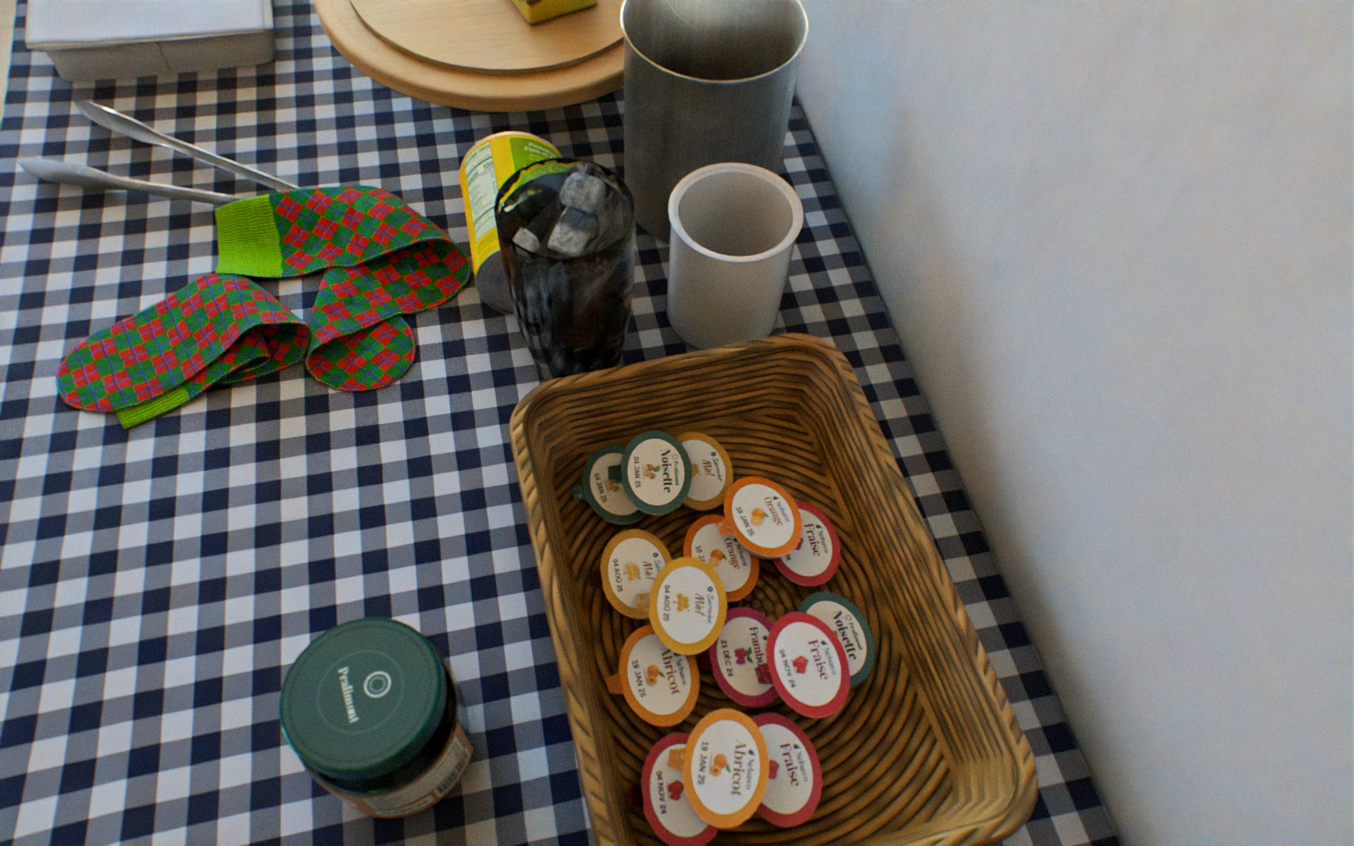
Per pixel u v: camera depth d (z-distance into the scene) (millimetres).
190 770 488
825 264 694
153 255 667
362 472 584
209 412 602
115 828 473
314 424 601
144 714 502
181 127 736
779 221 613
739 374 579
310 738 403
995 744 463
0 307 637
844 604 528
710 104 583
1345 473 328
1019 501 547
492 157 632
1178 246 388
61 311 638
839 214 722
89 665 514
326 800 484
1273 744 383
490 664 524
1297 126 325
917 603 513
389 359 627
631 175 675
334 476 582
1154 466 425
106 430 591
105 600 534
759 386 593
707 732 469
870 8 638
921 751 504
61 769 487
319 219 678
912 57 590
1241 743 401
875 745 505
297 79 772
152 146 723
